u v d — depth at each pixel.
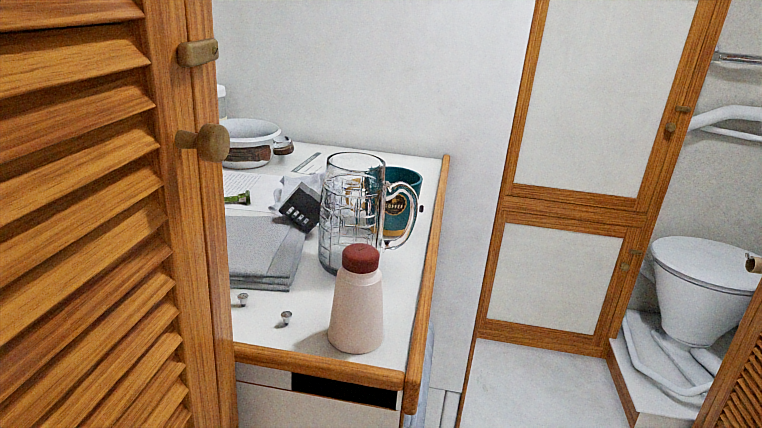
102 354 0.293
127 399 0.327
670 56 1.482
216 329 0.446
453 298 1.302
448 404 1.451
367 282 0.503
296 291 0.626
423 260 0.719
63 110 0.247
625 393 1.706
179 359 0.395
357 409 0.504
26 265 0.230
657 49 1.480
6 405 0.239
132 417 0.341
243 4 1.090
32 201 0.230
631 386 1.665
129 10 0.278
